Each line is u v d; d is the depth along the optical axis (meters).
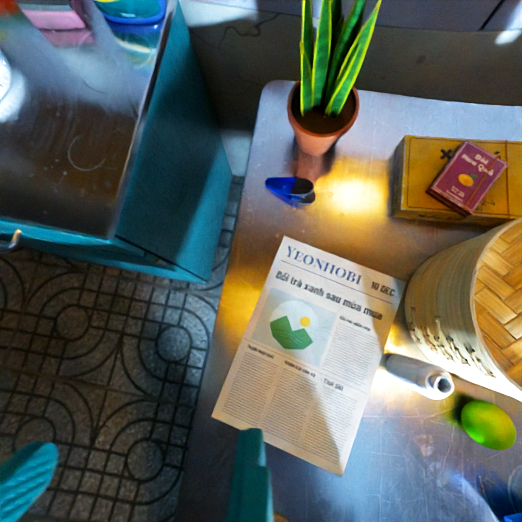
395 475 0.461
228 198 1.319
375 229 0.520
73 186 0.488
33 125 0.507
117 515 1.143
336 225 0.524
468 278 0.339
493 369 0.325
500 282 0.333
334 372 0.481
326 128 0.470
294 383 0.480
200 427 0.481
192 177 0.812
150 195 0.603
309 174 0.540
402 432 0.469
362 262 0.512
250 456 0.136
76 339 1.247
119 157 0.493
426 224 0.518
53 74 0.520
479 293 0.337
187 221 0.834
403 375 0.415
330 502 0.458
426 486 0.458
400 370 0.425
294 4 0.572
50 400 1.214
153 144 0.579
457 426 0.468
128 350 1.233
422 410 0.473
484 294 0.335
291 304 0.500
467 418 0.436
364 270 0.504
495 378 0.335
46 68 0.522
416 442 0.467
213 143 0.937
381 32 0.592
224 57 0.721
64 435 1.192
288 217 0.529
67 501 1.158
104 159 0.493
